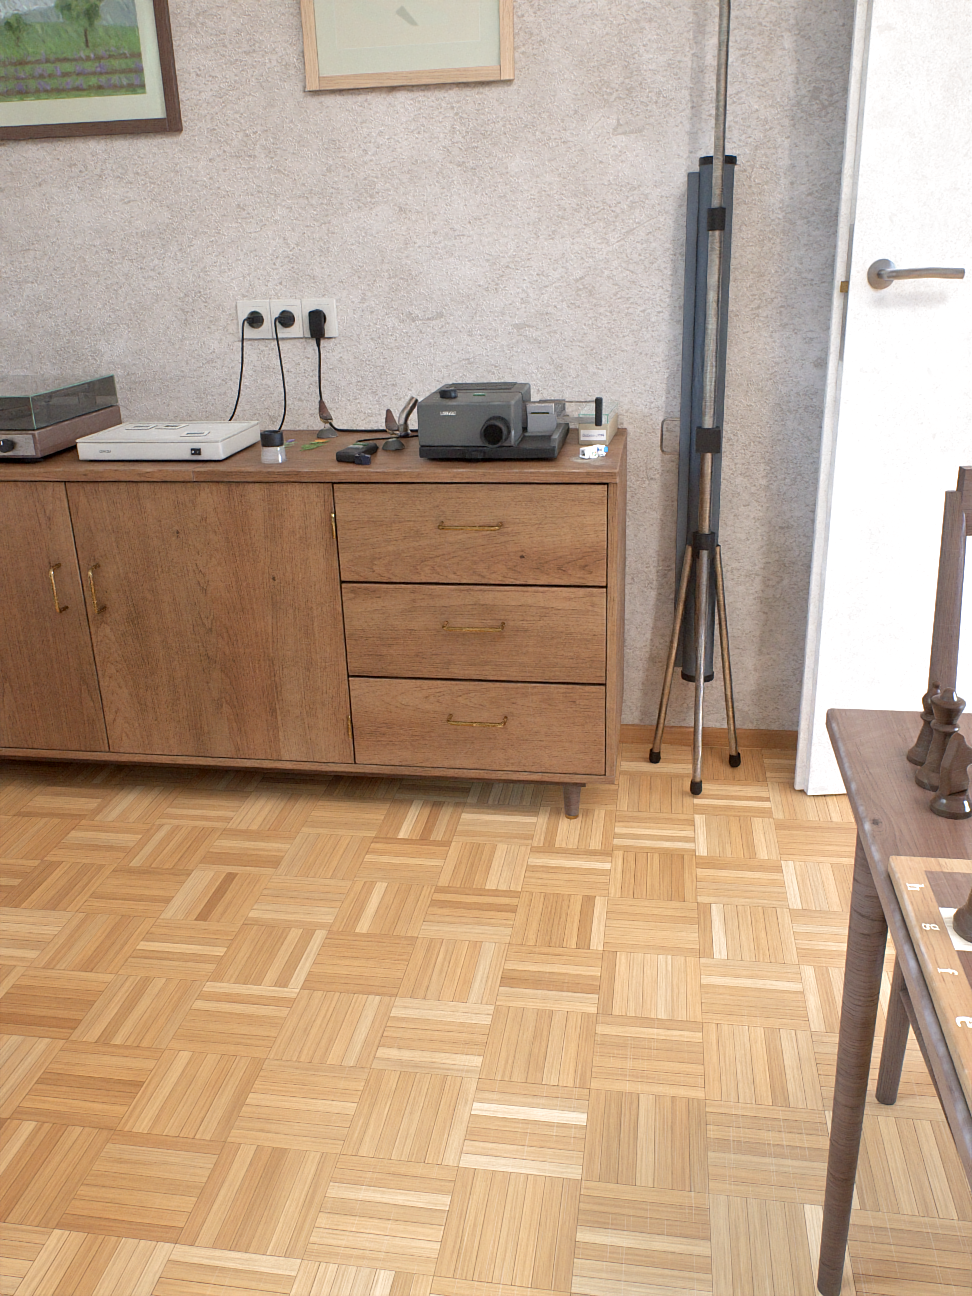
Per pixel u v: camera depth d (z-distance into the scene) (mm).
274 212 2298
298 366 2405
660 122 2120
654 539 2412
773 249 2167
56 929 1939
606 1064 1581
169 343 2434
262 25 2174
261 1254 1302
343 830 2233
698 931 1874
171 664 2216
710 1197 1358
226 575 2126
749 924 1888
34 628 2239
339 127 2218
